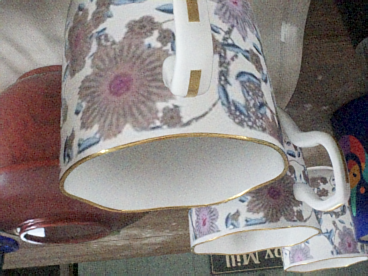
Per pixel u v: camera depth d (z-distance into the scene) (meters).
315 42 0.309
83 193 0.214
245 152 0.231
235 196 0.232
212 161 0.243
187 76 0.140
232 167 0.236
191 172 0.244
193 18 0.137
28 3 0.246
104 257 0.922
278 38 0.298
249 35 0.194
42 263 0.920
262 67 0.194
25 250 0.798
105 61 0.177
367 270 2.237
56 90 0.275
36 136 0.261
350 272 2.229
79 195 0.211
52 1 0.247
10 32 0.266
